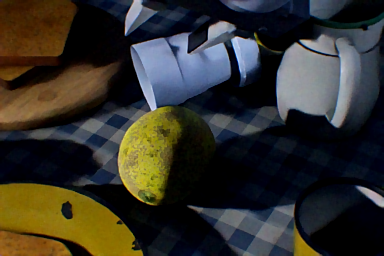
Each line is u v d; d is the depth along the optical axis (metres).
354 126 0.609
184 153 0.525
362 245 0.487
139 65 0.667
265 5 0.448
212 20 0.564
